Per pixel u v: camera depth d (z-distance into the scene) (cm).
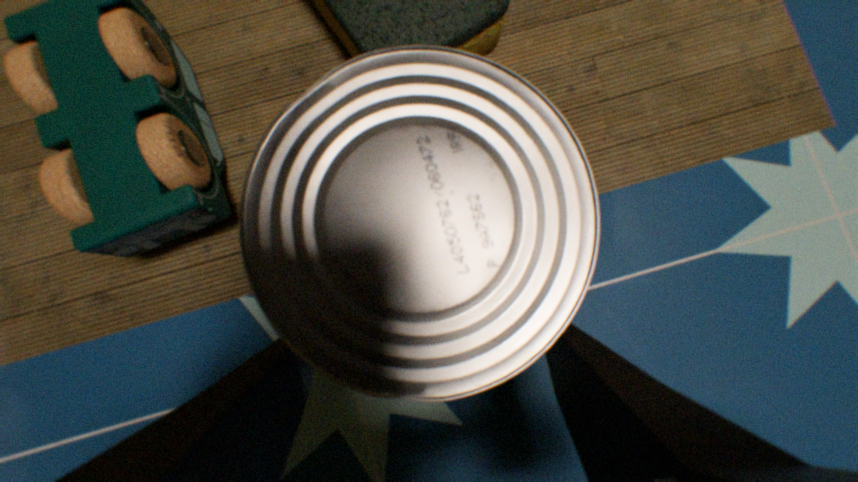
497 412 18.1
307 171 9.0
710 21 20.1
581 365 8.7
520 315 8.6
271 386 9.1
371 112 9.1
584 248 8.8
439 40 16.7
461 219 8.8
